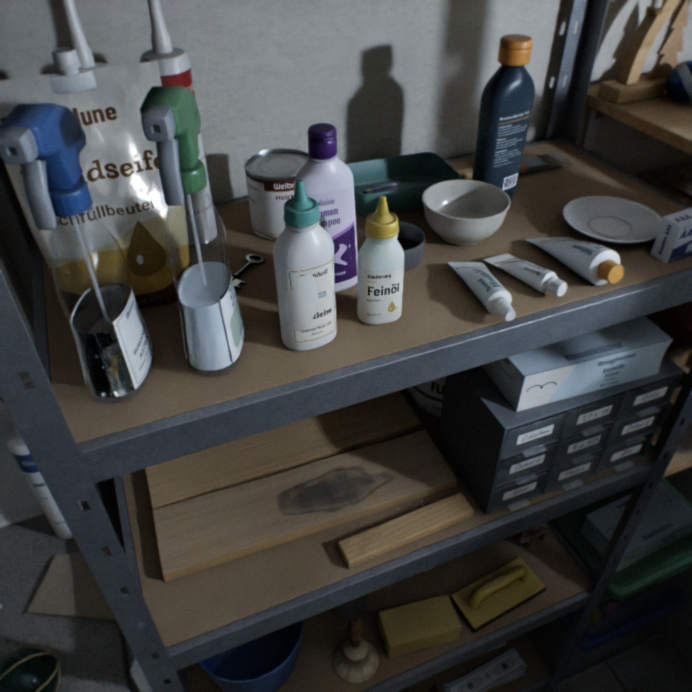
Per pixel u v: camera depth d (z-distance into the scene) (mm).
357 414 1039
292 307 572
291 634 1173
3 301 407
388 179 889
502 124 750
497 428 804
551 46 934
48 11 670
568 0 900
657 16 873
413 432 1031
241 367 590
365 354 602
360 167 868
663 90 943
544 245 724
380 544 850
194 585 827
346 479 935
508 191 823
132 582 637
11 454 912
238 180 869
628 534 1102
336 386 583
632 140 1113
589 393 833
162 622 789
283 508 897
